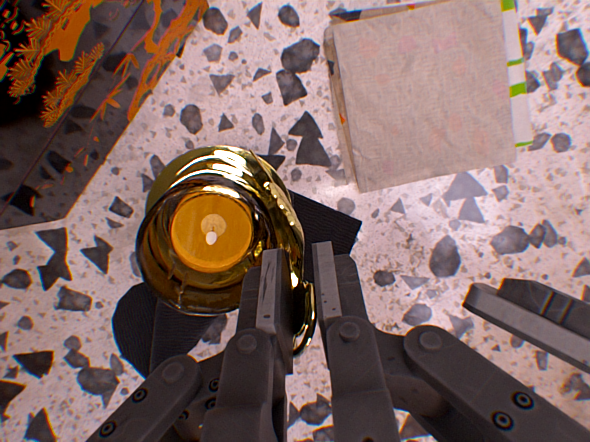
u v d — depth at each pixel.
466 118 0.300
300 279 0.142
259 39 0.308
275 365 0.105
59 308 0.333
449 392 0.085
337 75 0.304
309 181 0.317
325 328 0.110
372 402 0.080
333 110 0.312
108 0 0.206
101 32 0.217
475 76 0.296
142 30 0.248
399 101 0.301
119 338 0.330
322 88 0.310
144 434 0.088
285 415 0.109
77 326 0.334
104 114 0.273
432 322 0.325
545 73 0.304
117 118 0.291
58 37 0.193
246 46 0.309
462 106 0.300
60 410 0.341
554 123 0.307
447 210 0.316
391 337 0.104
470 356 0.090
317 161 0.315
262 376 0.095
